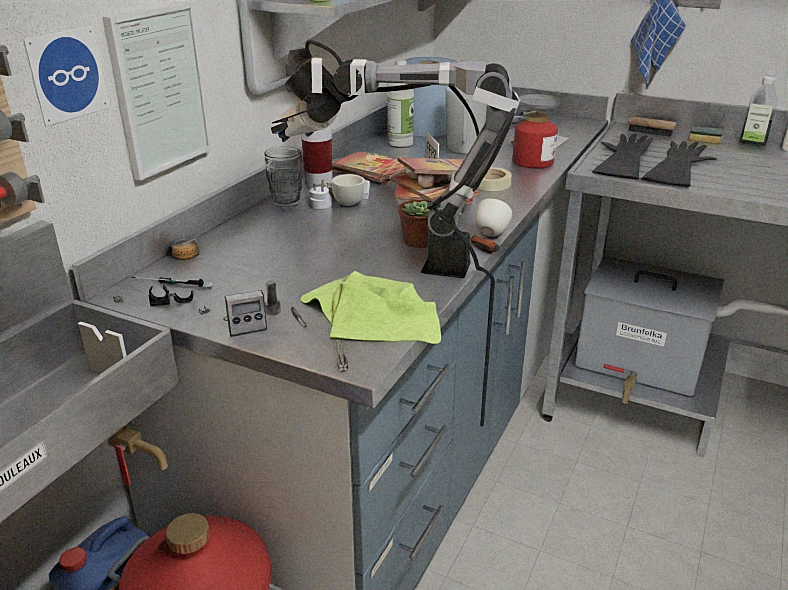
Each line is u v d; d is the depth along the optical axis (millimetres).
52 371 1405
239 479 1499
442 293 1486
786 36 2228
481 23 2619
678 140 2359
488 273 1550
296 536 1499
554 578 1967
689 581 1962
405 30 2503
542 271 2325
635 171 2072
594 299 2371
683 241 2644
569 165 2160
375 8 2287
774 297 2589
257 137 1889
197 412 1461
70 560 1463
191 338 1357
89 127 1409
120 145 1487
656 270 2506
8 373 1319
